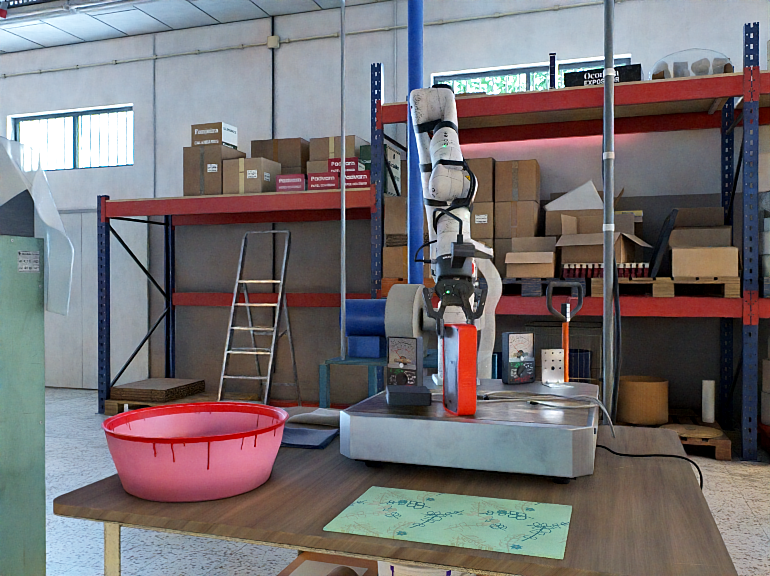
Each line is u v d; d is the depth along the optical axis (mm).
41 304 2273
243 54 7404
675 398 6082
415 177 2518
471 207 1456
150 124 7787
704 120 5877
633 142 6171
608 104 2478
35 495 2251
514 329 6521
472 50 6621
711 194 5974
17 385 2182
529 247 5567
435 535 1025
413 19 2513
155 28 7629
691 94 4946
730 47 5916
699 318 6014
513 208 5709
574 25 6321
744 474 4497
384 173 6209
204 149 6268
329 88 7093
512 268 5330
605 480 1322
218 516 1121
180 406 1460
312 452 1542
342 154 2390
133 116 7858
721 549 980
